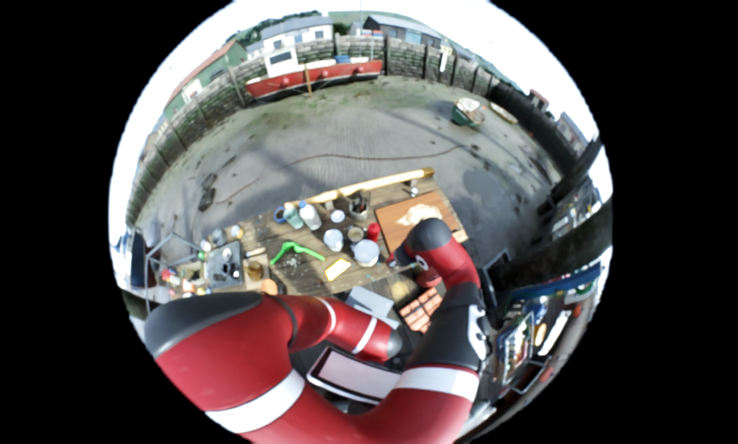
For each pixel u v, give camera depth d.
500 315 1.074
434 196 0.944
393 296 1.376
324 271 0.752
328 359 0.202
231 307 0.051
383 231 0.838
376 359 0.258
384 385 0.152
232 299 0.060
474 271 0.239
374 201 0.944
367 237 0.772
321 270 0.754
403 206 0.909
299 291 0.697
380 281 1.456
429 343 0.109
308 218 0.721
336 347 1.111
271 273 0.734
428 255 0.297
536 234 2.471
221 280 0.641
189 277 0.752
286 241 0.827
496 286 1.328
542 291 0.636
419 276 1.369
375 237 0.720
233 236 0.834
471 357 0.065
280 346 0.057
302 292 0.695
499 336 0.690
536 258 0.748
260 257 0.758
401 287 1.416
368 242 0.701
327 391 0.768
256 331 0.052
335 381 0.134
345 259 0.783
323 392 0.728
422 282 1.287
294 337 0.097
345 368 0.188
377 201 0.944
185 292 0.740
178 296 0.673
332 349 0.255
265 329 0.059
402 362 1.000
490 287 1.328
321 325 0.180
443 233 0.281
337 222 0.882
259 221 0.890
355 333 0.294
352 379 0.154
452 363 0.067
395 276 1.474
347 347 0.284
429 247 0.286
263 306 0.082
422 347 0.110
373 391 0.127
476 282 0.206
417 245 0.308
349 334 0.292
